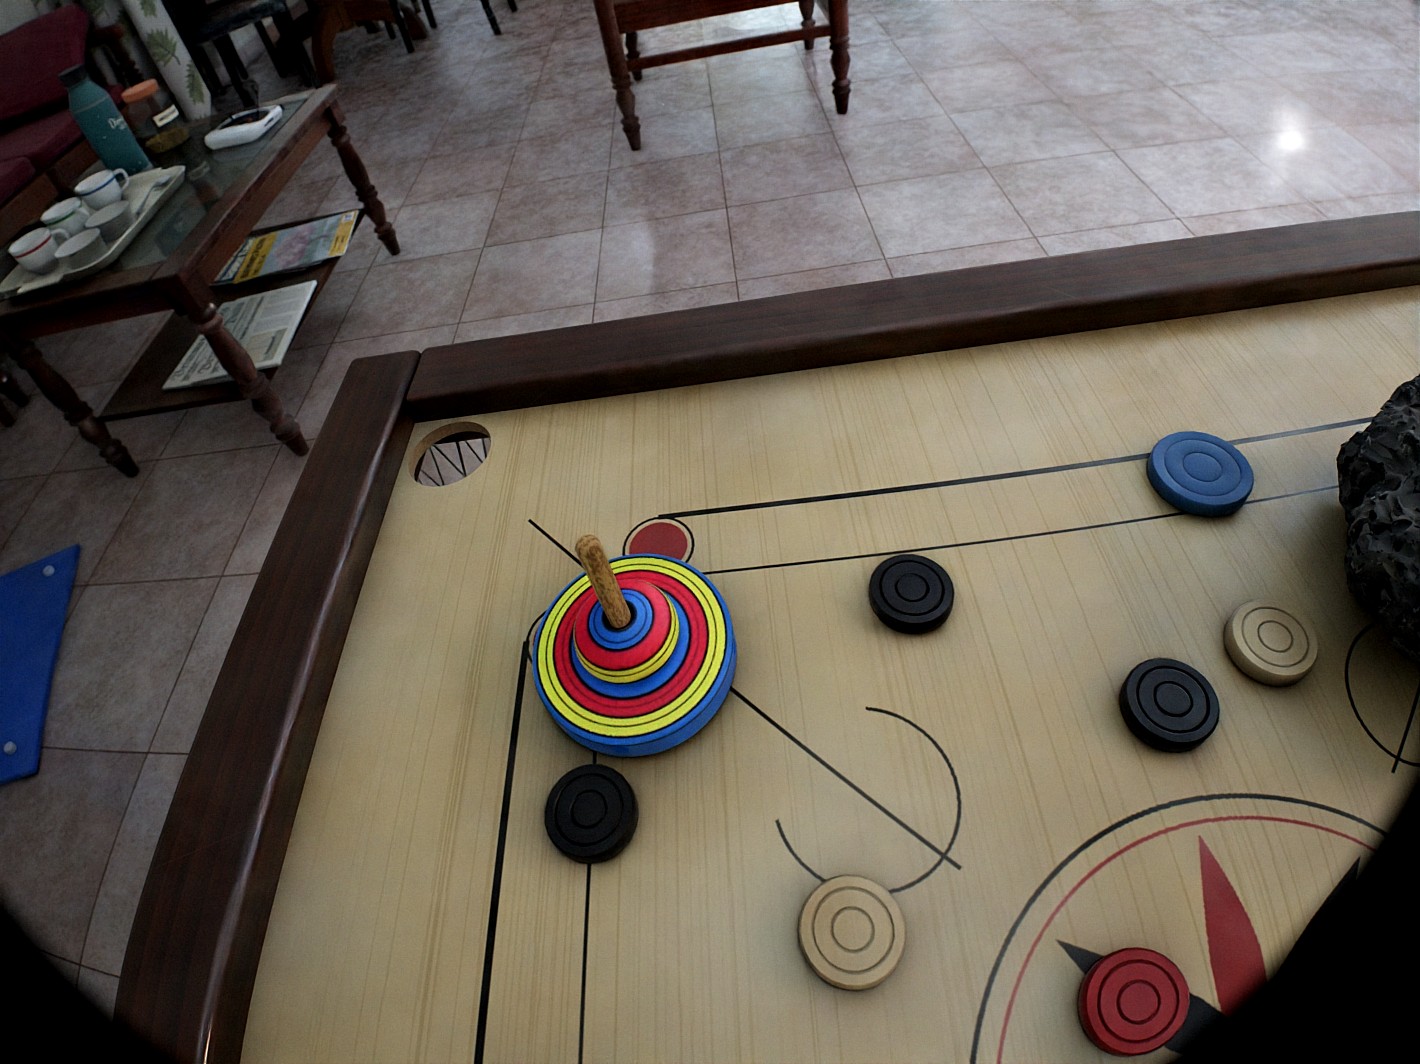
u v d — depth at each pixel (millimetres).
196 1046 182
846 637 272
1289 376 317
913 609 267
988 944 193
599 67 2638
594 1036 193
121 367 1749
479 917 222
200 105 2550
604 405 388
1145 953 175
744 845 226
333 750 273
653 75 2481
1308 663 220
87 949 759
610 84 2492
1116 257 372
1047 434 322
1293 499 273
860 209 1648
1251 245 360
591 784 241
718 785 242
